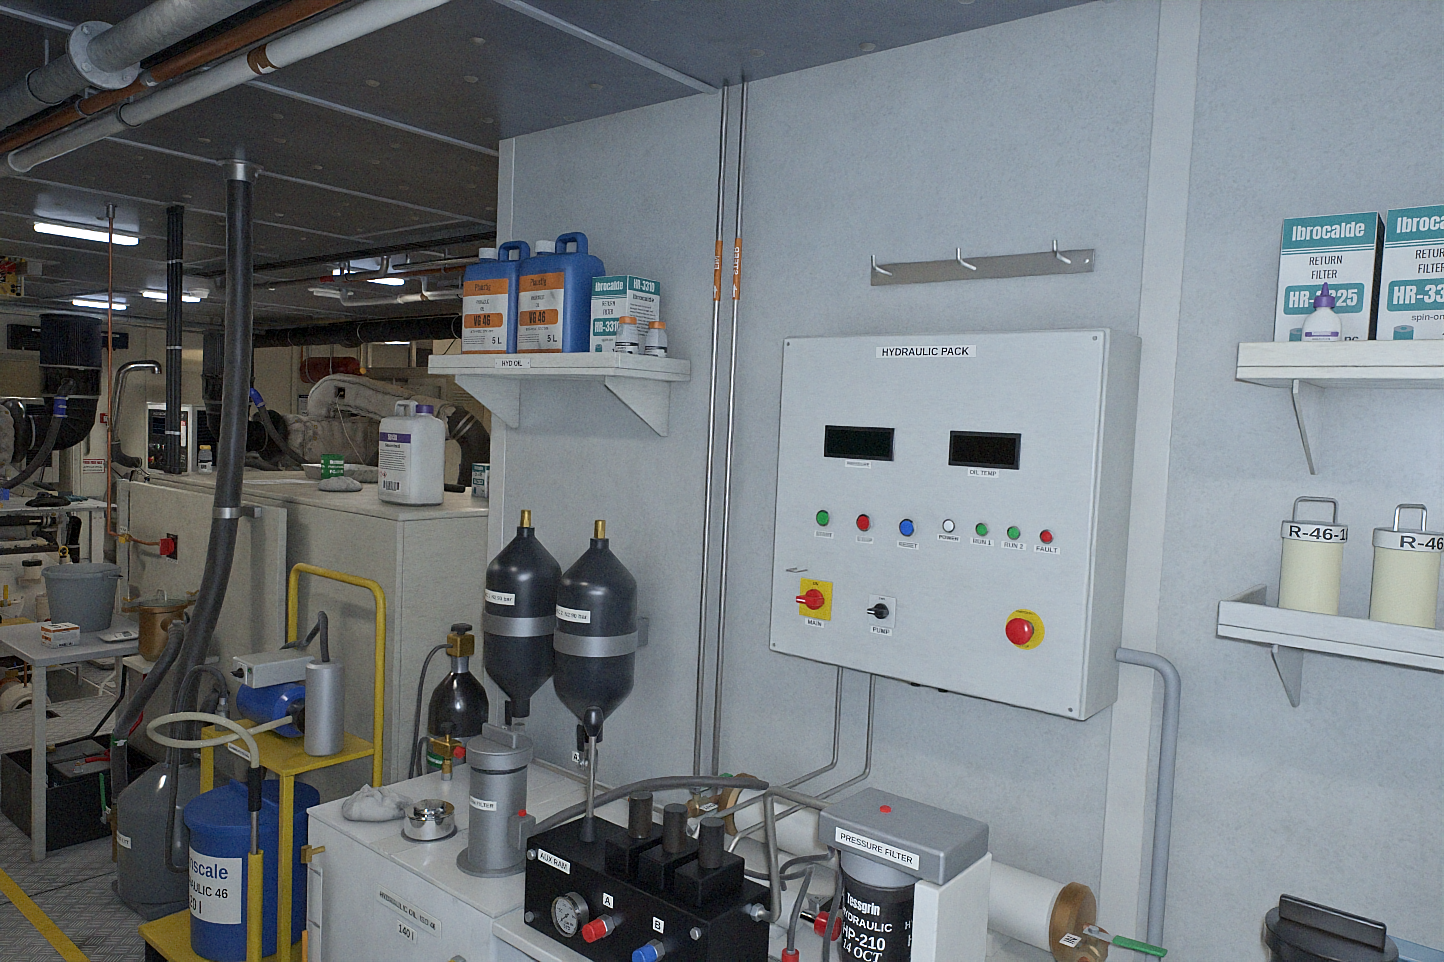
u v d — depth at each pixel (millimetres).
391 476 2802
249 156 2742
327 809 1973
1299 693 1366
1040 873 1617
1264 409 1397
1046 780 1608
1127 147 1508
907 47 1743
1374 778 1322
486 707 2368
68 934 2613
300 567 2681
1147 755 1505
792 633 1723
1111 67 1521
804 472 1701
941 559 1539
